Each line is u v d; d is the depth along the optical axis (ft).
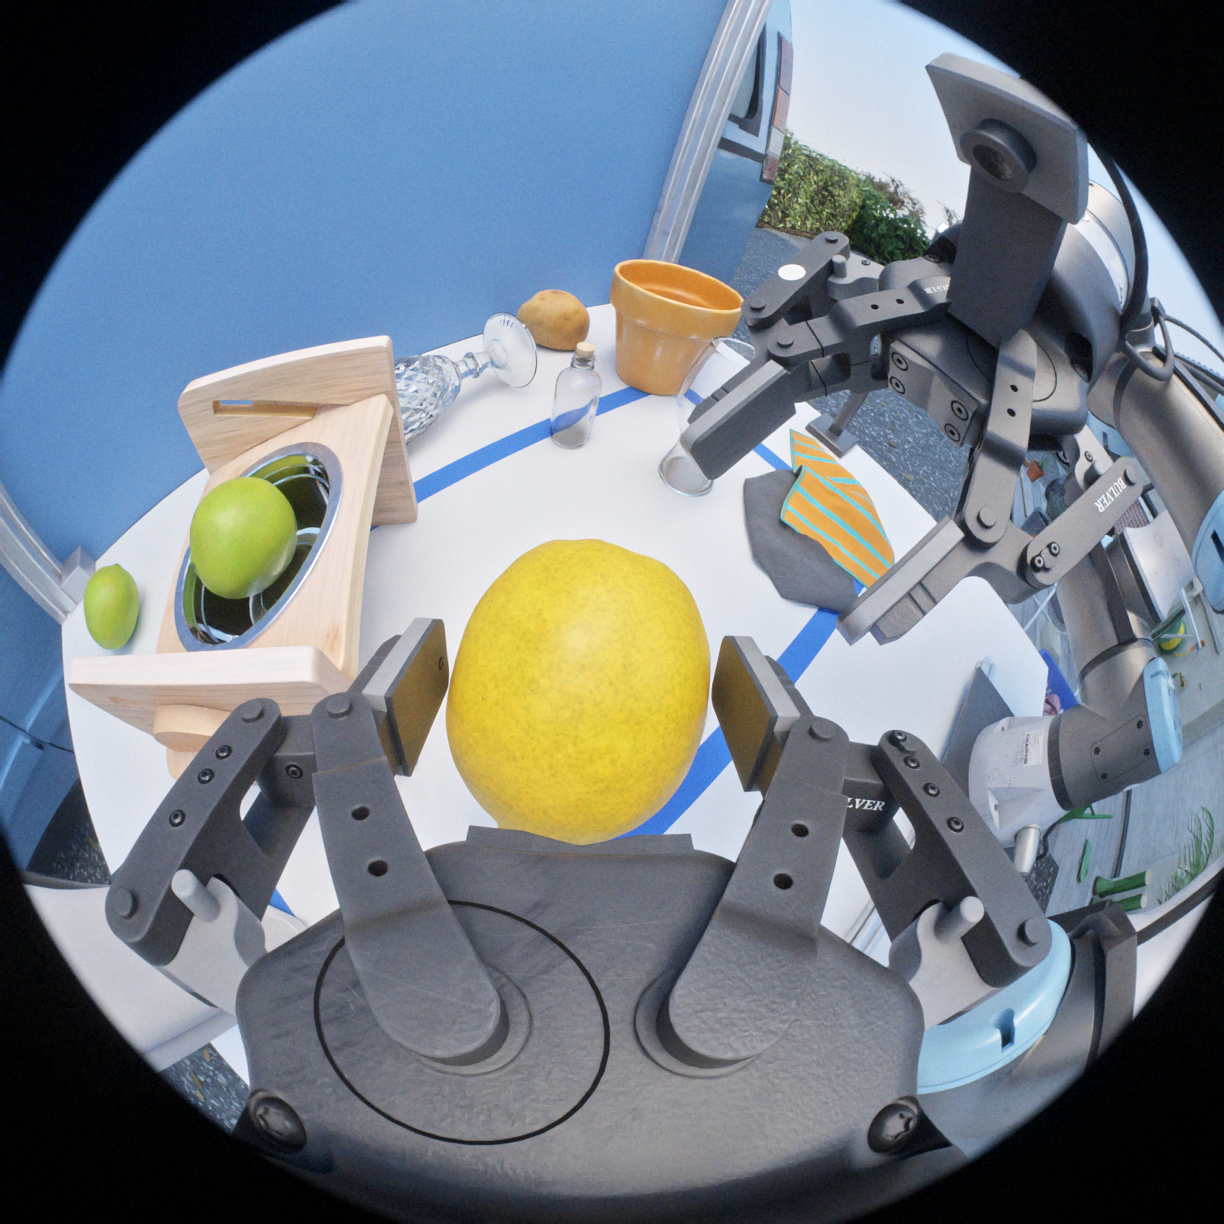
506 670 0.324
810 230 22.026
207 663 0.328
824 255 0.353
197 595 0.574
